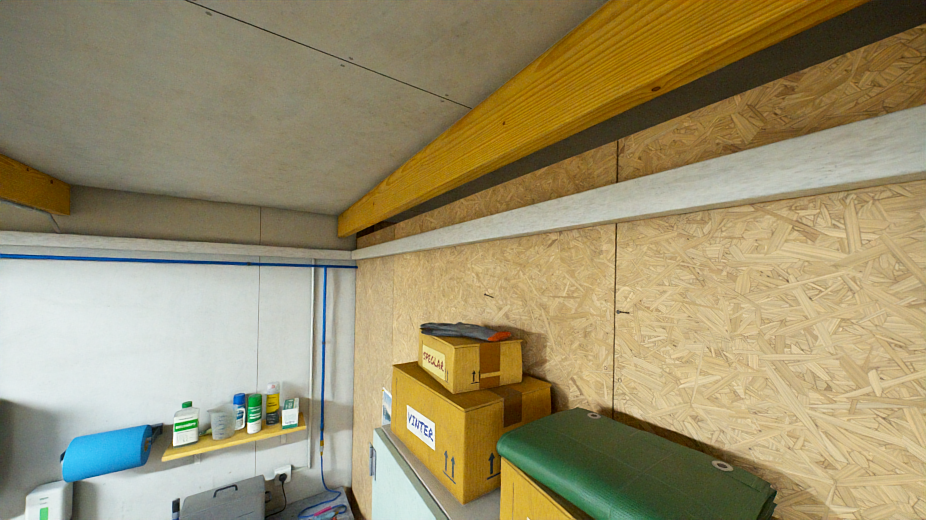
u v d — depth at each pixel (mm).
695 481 343
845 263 341
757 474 398
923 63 302
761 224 399
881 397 319
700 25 350
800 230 370
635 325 533
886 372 317
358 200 1664
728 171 395
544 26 496
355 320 2194
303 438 2034
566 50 509
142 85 675
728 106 430
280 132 888
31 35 536
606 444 419
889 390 315
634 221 537
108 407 1554
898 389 311
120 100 737
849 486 335
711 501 314
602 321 585
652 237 512
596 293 597
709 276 445
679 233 478
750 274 407
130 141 970
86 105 762
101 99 734
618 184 519
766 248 395
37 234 1403
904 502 307
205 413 1760
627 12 423
